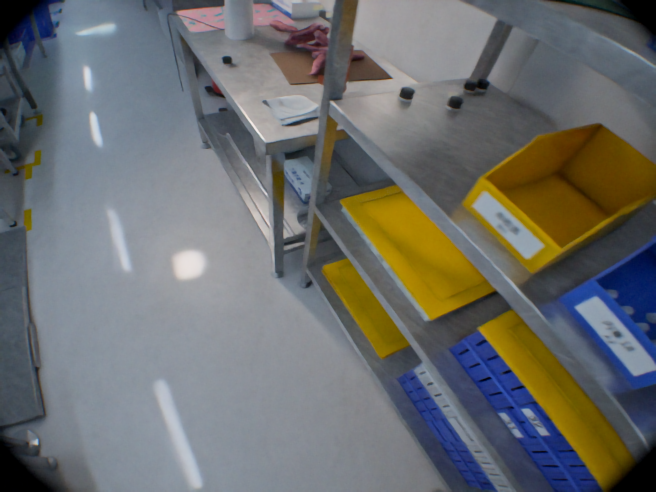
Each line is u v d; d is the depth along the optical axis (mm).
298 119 837
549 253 402
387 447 1082
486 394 652
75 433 985
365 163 1581
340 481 1003
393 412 1157
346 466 1033
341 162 1637
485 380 661
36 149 1787
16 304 1186
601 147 500
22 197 1561
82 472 912
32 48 2255
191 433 1043
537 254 417
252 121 825
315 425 1105
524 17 278
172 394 1112
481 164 576
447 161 570
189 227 1560
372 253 855
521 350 557
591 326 380
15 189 1588
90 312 1253
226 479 971
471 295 749
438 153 581
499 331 576
